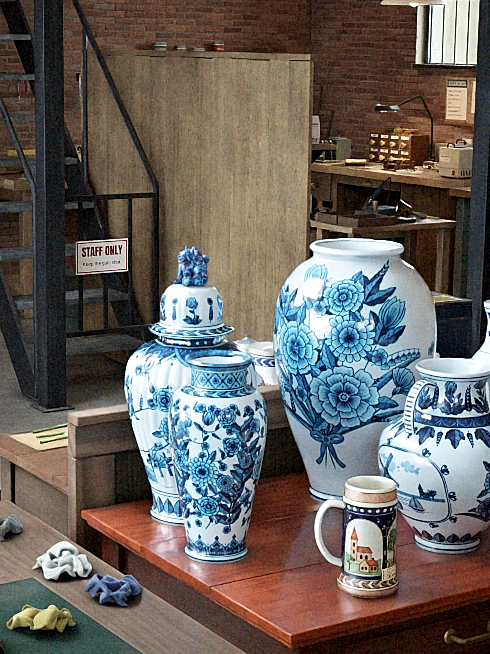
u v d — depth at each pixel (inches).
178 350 110.88
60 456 131.91
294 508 118.14
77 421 115.31
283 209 251.34
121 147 298.32
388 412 115.29
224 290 269.84
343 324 112.98
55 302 266.33
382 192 384.85
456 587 101.41
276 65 249.23
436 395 106.48
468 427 105.39
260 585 101.23
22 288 356.88
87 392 283.96
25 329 344.92
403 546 109.56
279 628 93.94
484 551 108.74
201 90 270.33
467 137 367.19
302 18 416.60
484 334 249.60
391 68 389.97
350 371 113.51
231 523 104.76
